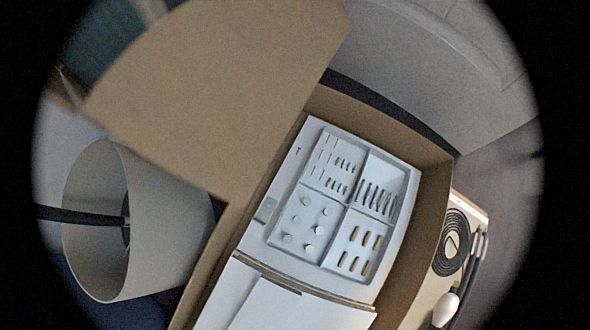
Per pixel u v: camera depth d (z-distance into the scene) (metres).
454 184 0.331
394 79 0.328
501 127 0.193
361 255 0.265
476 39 0.129
